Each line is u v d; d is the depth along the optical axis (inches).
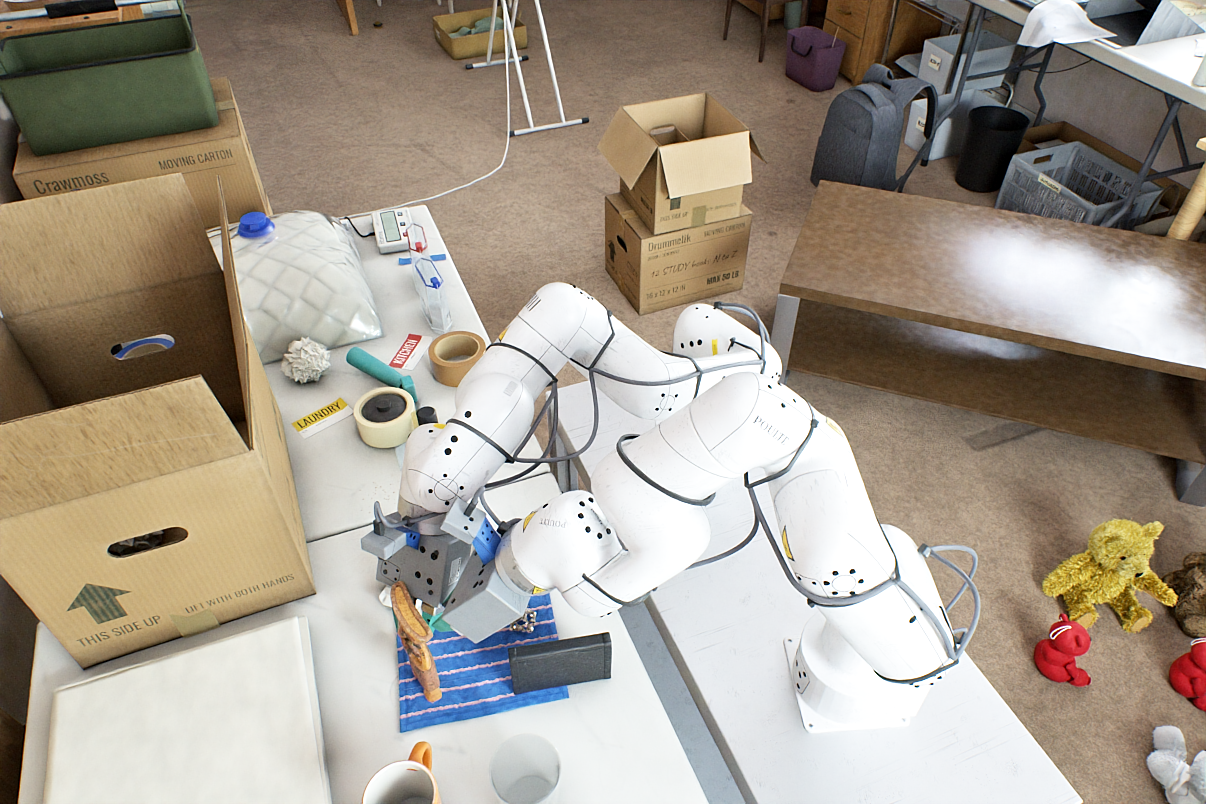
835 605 27.22
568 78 170.53
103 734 39.90
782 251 123.96
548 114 158.39
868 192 101.70
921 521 87.13
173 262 47.97
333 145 149.88
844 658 37.63
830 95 163.53
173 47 76.59
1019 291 86.75
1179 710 72.01
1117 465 92.57
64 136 69.95
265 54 181.18
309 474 53.35
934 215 97.73
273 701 41.04
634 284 111.03
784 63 175.24
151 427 34.82
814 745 39.16
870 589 26.69
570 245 125.60
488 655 43.82
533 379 37.13
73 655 42.54
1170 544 84.73
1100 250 92.14
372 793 35.83
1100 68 135.55
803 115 157.18
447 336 60.38
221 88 80.22
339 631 45.10
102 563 39.45
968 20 137.75
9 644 50.59
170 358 51.46
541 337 36.71
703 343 44.26
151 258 47.47
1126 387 92.33
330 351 59.75
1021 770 38.24
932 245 93.14
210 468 38.29
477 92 165.92
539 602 46.11
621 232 110.25
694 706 62.03
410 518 37.66
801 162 143.84
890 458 93.62
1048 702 72.63
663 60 176.94
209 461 38.00
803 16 171.81
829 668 38.66
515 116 157.88
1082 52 106.78
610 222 113.28
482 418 35.14
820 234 94.96
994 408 90.08
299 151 148.32
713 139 98.69
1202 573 74.98
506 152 143.70
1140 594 80.48
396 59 178.54
